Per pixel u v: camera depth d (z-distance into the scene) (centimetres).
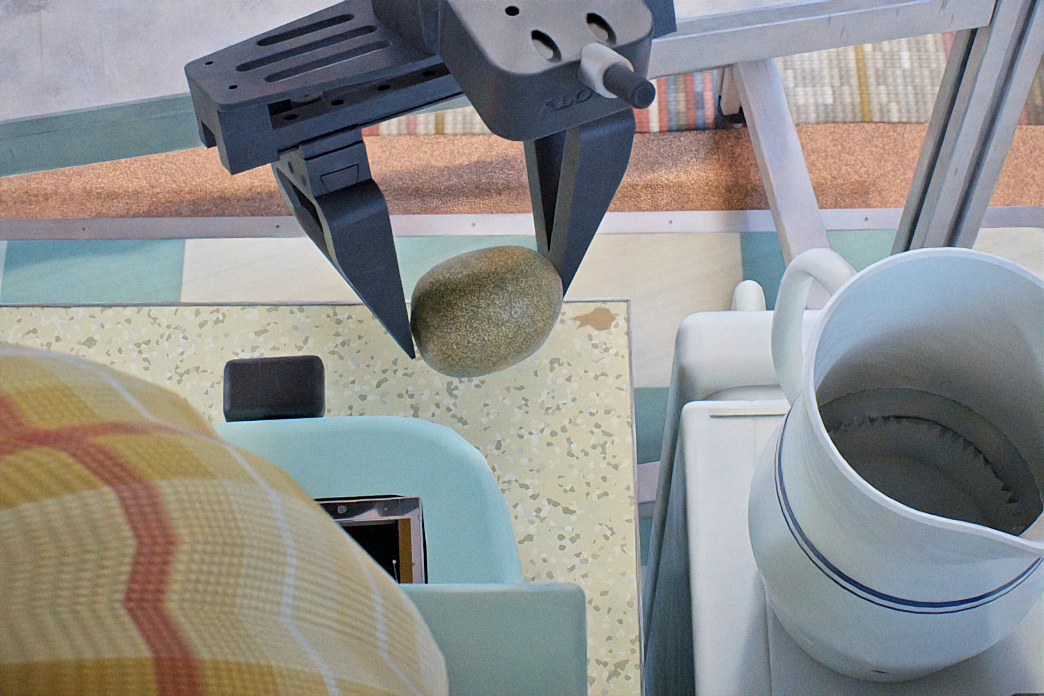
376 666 27.5
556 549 87.0
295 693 24.9
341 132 59.8
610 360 91.8
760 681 84.6
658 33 63.4
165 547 24.6
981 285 74.2
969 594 73.5
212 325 93.2
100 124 107.8
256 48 61.1
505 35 51.6
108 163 203.3
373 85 60.8
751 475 89.8
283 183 63.7
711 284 194.2
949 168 127.1
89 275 196.1
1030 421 79.3
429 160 202.6
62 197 201.2
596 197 64.4
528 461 89.3
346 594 27.8
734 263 195.4
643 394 188.1
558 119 52.4
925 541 69.3
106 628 23.5
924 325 77.1
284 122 59.3
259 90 57.9
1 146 107.9
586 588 86.0
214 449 27.0
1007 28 114.3
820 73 206.8
